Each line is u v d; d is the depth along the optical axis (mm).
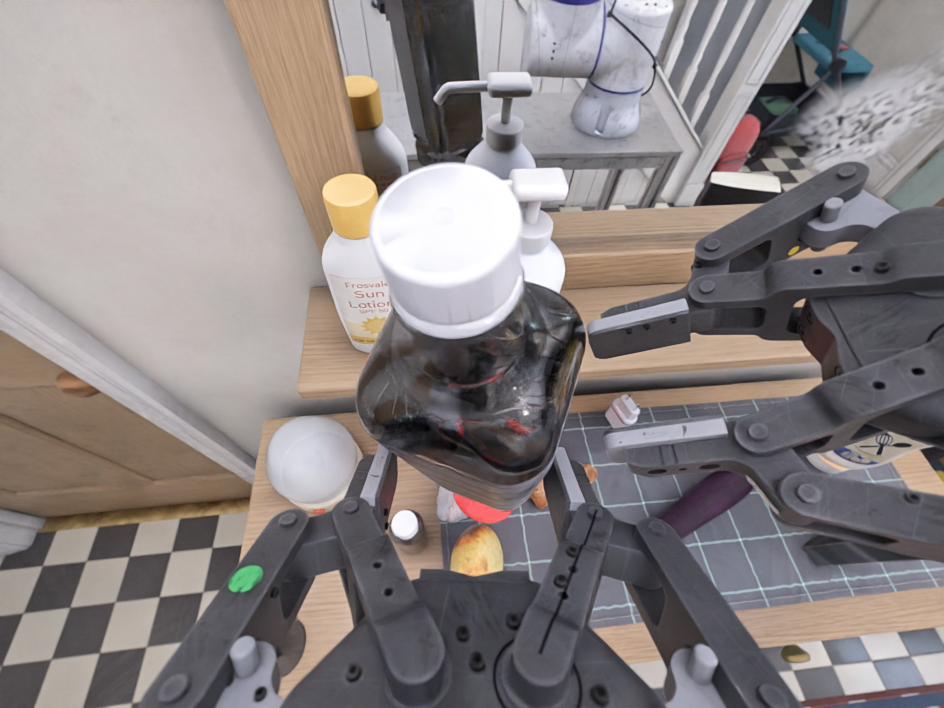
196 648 93
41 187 311
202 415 651
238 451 772
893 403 108
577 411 649
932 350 109
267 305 447
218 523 1323
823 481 111
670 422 135
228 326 470
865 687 1166
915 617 519
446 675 89
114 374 493
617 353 175
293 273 410
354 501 136
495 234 74
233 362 533
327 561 133
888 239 131
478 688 88
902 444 510
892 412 115
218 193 329
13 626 1168
